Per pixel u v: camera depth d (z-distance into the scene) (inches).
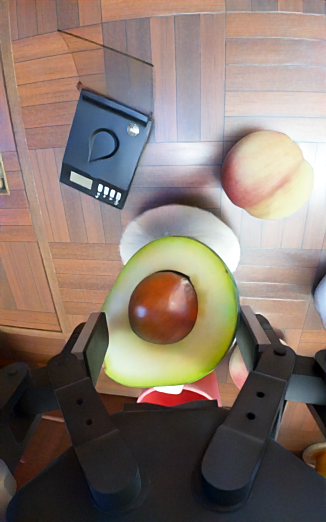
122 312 6.06
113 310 6.19
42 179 12.96
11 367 4.06
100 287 15.32
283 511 2.13
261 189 8.69
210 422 3.15
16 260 15.36
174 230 9.89
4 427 3.33
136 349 5.78
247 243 12.91
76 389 3.44
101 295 15.56
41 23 9.88
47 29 9.98
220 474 2.25
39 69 10.74
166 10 9.24
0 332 18.39
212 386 13.33
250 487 2.33
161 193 12.45
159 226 9.78
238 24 9.14
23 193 13.43
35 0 9.44
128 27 9.67
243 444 2.51
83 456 2.46
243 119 10.62
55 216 13.75
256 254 13.09
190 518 2.16
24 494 2.35
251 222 12.44
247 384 3.38
